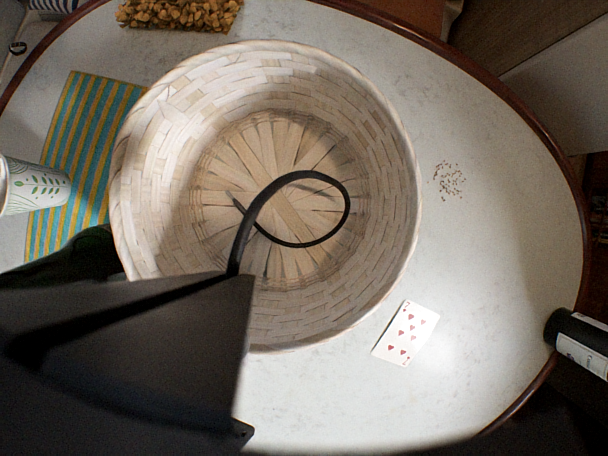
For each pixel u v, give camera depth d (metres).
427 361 0.300
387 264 0.173
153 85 0.129
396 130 0.136
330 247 0.283
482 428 0.316
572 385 1.285
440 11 0.432
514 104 0.262
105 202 0.279
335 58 0.129
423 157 0.278
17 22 0.470
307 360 0.298
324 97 0.210
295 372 0.299
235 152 0.274
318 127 0.271
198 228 0.278
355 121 0.217
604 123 0.246
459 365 0.301
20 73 0.250
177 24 0.248
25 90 0.263
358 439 0.312
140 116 0.138
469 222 0.284
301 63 0.156
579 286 0.295
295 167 0.272
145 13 0.235
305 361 0.298
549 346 0.303
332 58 0.129
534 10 0.249
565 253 0.289
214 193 0.278
